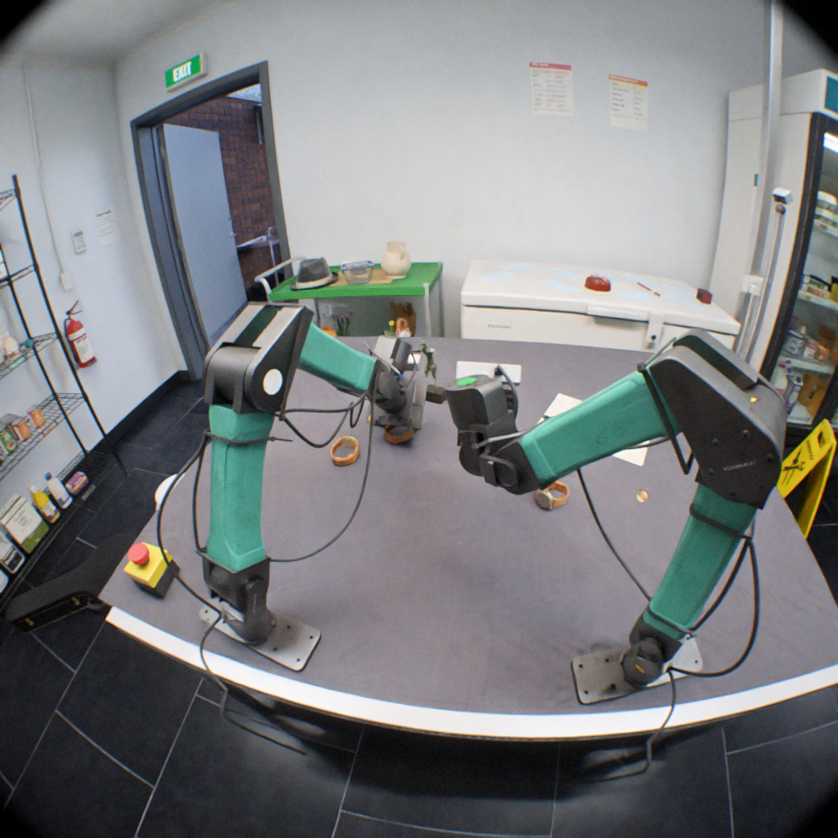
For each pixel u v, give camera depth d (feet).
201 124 8.492
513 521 2.126
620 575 1.746
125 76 4.526
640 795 2.076
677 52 3.216
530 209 5.681
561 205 5.512
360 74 4.656
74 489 5.077
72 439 6.058
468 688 1.382
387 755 2.818
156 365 8.501
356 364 1.820
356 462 2.624
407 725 1.268
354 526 2.169
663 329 4.203
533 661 1.450
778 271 3.380
